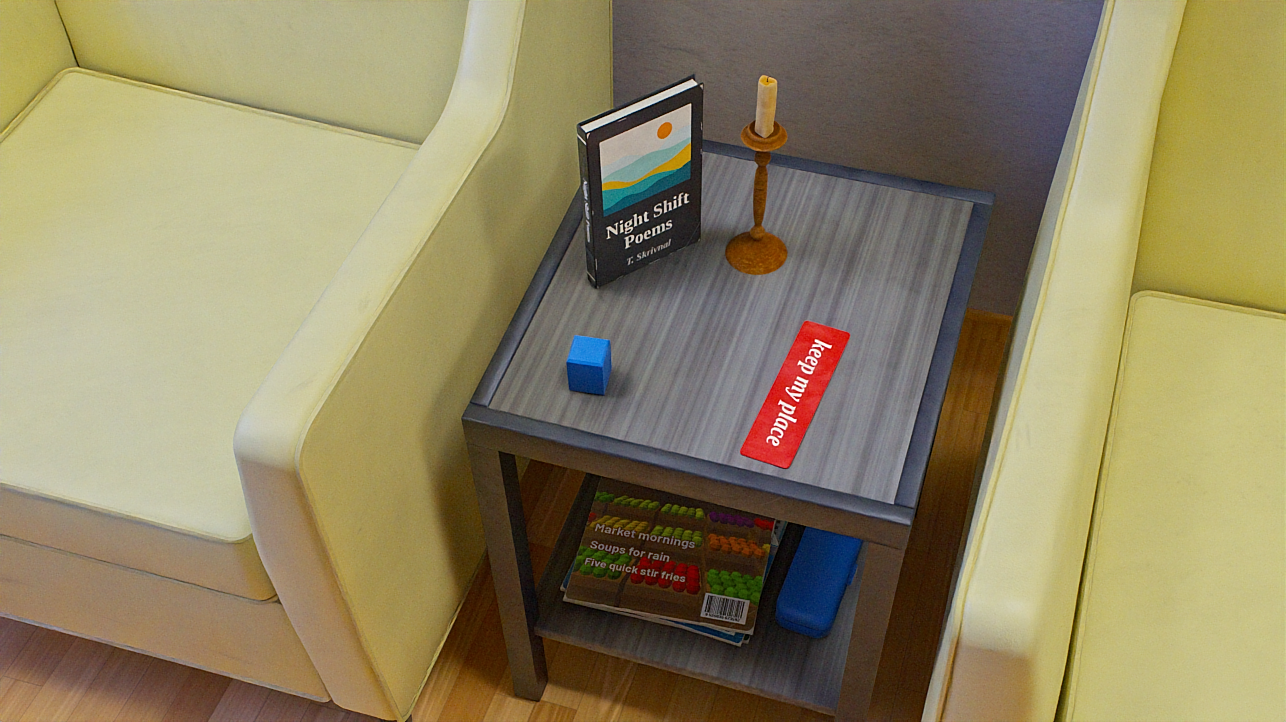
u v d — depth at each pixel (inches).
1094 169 46.30
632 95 66.71
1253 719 42.13
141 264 54.36
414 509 49.89
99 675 63.53
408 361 45.90
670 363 48.12
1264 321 52.25
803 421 46.39
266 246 55.00
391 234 45.62
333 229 55.70
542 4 51.24
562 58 54.58
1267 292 52.18
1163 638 43.86
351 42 56.94
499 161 50.75
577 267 51.04
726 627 57.17
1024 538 37.10
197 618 53.03
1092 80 45.71
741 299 49.96
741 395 47.19
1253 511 46.70
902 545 44.64
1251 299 52.64
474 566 59.06
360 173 57.83
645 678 62.99
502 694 62.59
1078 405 40.73
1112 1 44.84
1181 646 43.66
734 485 44.89
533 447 46.70
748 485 44.79
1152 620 44.30
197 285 53.66
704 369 47.93
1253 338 51.64
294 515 42.15
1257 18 46.65
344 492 43.35
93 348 51.68
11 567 54.37
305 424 39.62
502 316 54.40
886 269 50.77
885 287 50.22
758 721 61.62
